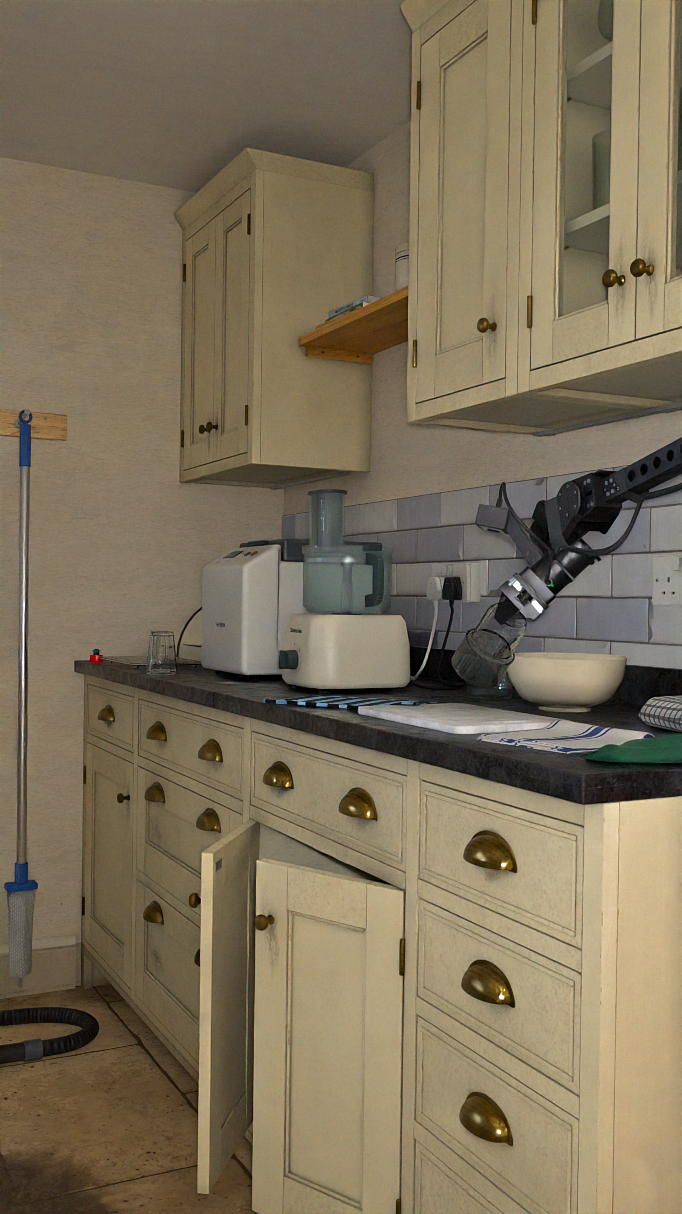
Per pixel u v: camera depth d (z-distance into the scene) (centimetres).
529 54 178.0
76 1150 223.2
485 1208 139.5
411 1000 155.5
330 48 241.4
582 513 163.1
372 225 292.5
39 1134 229.6
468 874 143.5
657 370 166.6
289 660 218.7
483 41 190.9
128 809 276.8
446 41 199.9
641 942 122.9
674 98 150.3
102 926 298.5
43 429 308.2
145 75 255.2
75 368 313.8
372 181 292.2
